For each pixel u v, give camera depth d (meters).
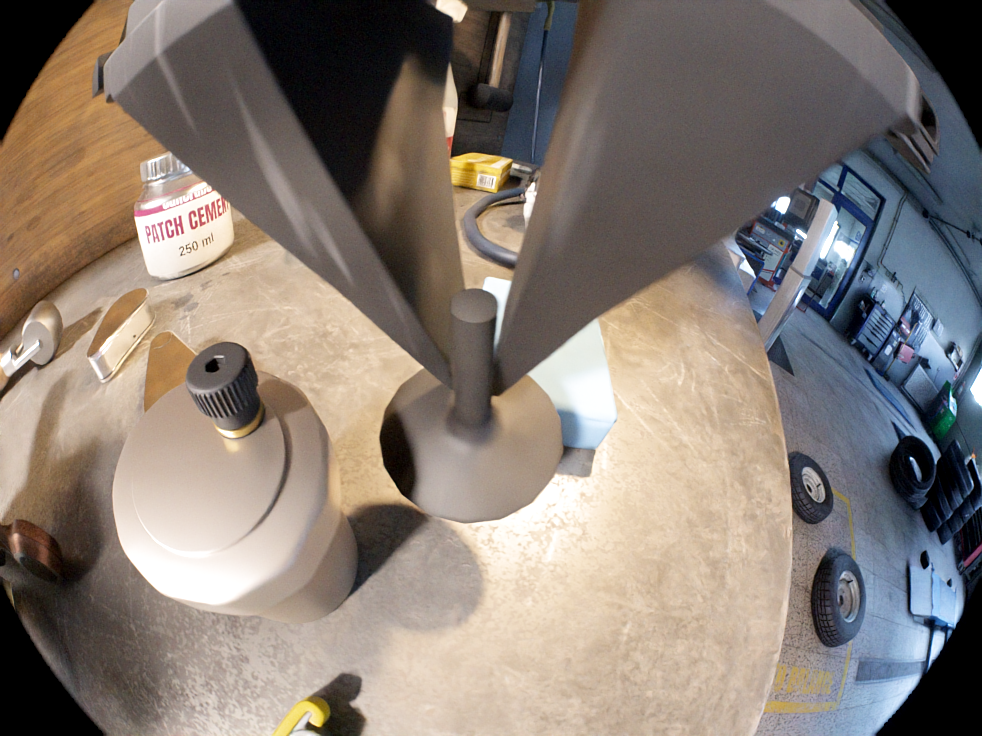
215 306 0.148
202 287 0.159
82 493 0.051
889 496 1.113
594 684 0.060
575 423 0.111
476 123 0.622
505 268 0.230
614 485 0.113
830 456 1.385
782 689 0.417
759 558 0.091
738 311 0.278
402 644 0.064
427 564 0.083
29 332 0.053
